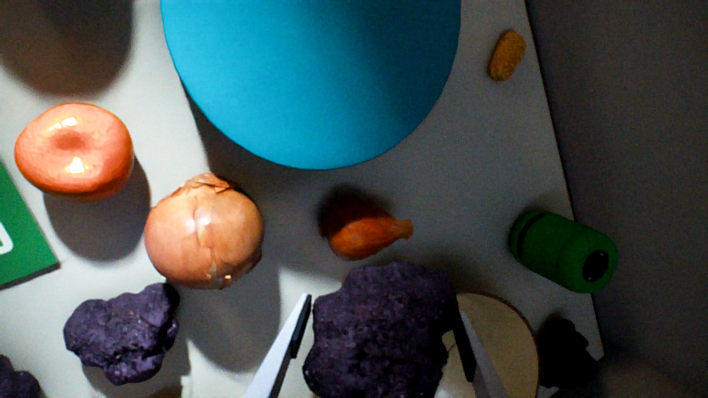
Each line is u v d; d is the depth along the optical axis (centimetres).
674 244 40.4
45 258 28.3
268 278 34.5
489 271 42.4
